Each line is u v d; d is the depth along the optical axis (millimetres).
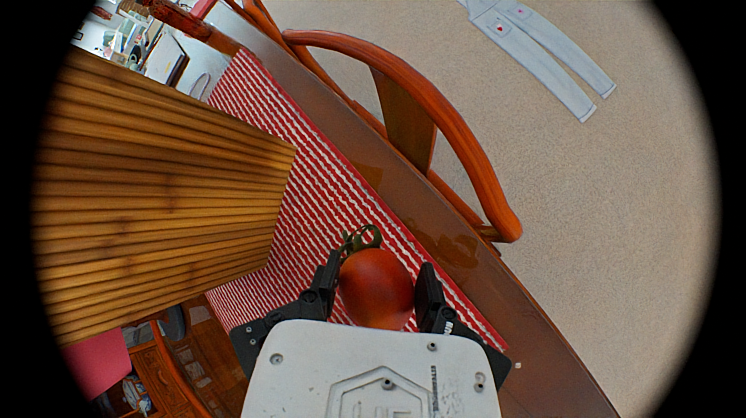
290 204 317
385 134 694
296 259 314
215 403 441
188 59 472
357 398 69
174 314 430
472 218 613
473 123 1004
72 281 84
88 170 89
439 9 1037
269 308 334
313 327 93
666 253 648
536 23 854
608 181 786
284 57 341
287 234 319
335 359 81
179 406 787
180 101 143
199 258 209
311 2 1326
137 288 142
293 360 78
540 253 904
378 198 275
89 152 87
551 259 886
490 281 242
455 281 255
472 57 993
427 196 266
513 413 222
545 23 836
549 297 882
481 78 984
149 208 145
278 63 345
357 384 73
